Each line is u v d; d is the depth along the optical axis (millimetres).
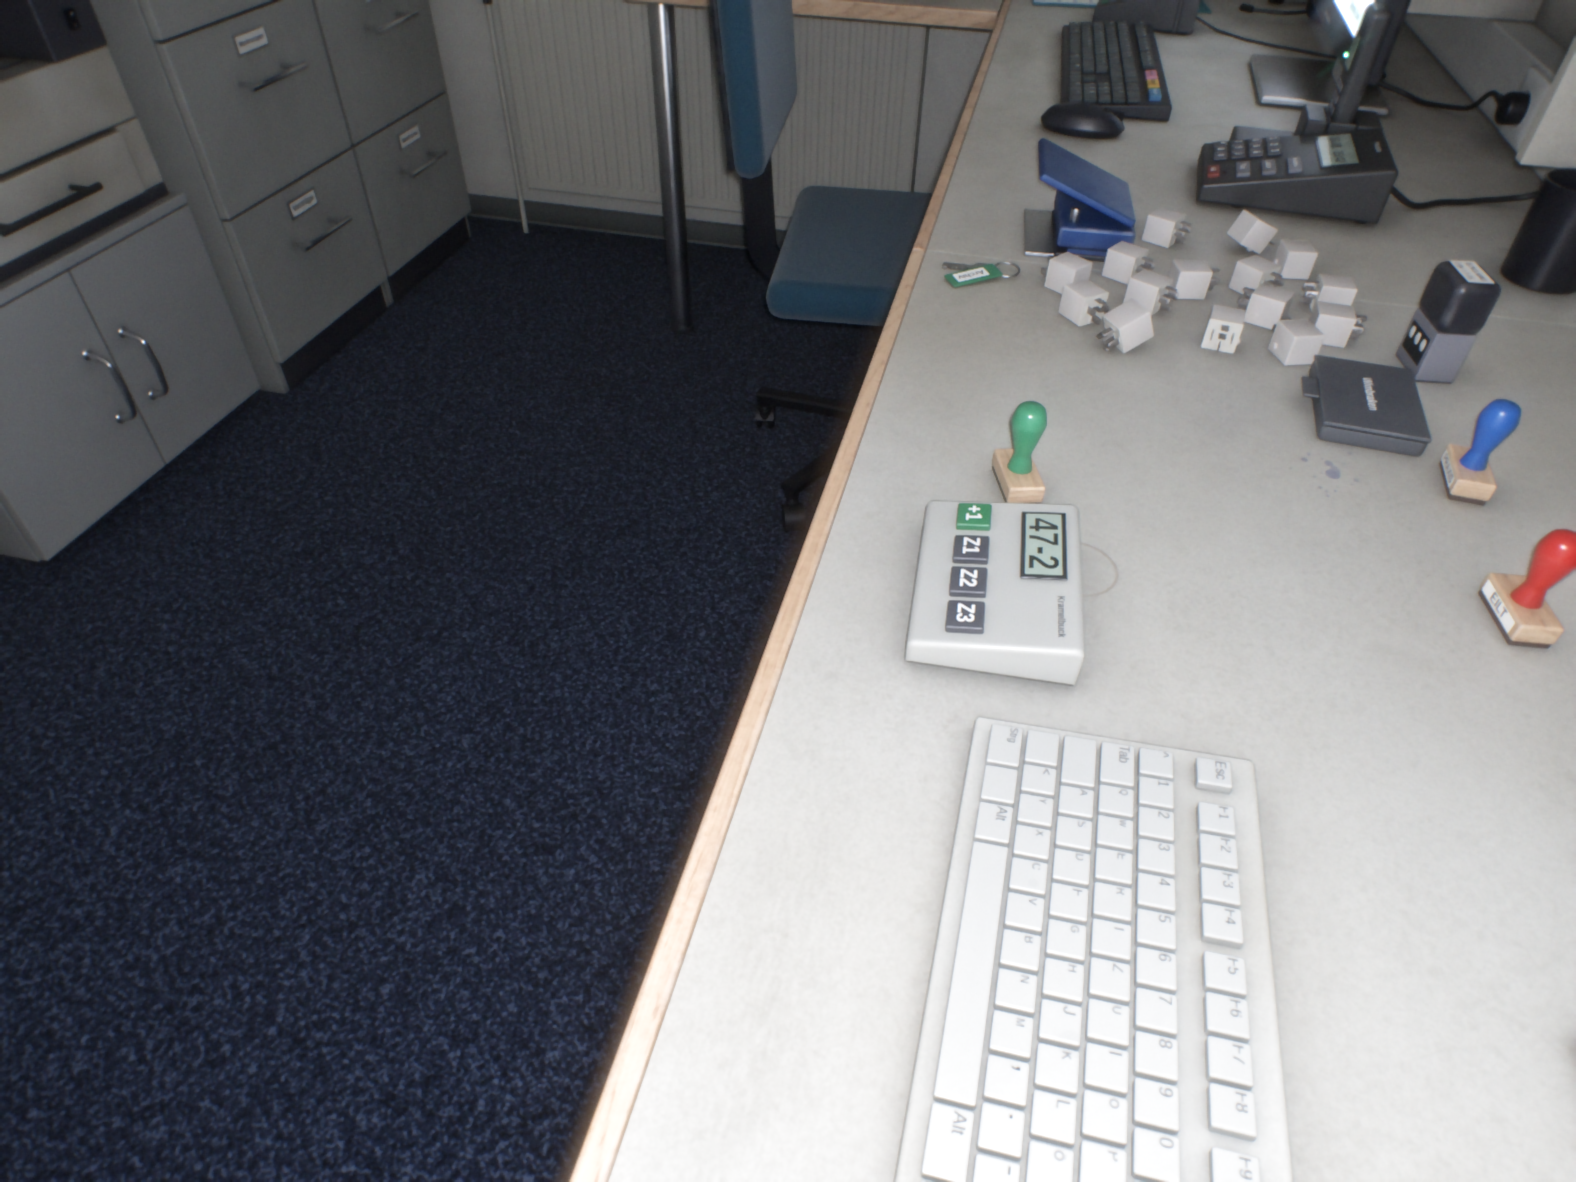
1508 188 1176
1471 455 712
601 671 1578
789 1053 419
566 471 1973
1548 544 581
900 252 1640
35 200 1575
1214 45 1630
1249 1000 418
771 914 466
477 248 2735
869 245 1659
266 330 2063
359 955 1221
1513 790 527
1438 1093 412
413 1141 1067
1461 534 688
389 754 1449
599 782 1419
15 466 1610
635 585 1729
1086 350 870
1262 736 551
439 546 1797
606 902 1280
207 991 1185
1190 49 1609
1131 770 503
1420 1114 406
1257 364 857
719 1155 390
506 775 1425
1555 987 447
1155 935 436
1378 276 991
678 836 1355
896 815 509
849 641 600
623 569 1759
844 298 1545
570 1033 1155
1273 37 1675
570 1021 1166
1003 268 990
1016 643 560
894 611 621
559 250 2734
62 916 1253
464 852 1331
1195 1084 394
